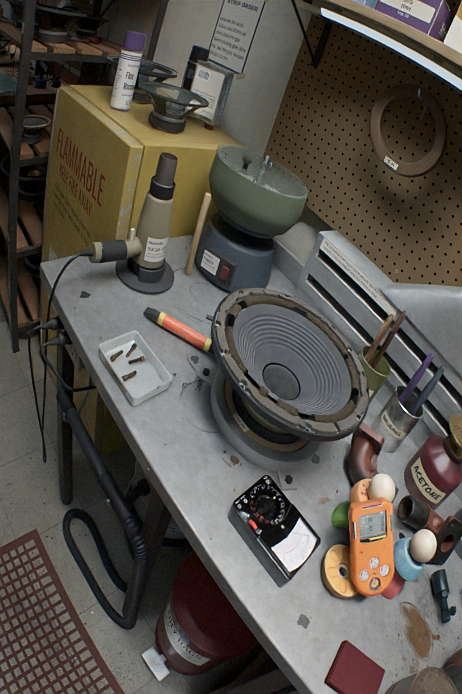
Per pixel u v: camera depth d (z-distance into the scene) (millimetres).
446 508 749
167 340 772
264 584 518
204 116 1080
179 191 1000
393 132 794
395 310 808
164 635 1046
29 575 1131
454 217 745
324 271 921
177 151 909
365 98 816
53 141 1141
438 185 752
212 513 565
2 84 1617
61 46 1065
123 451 1617
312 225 1071
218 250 918
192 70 1053
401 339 822
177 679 1101
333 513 637
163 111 913
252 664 1105
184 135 985
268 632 471
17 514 1249
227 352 595
